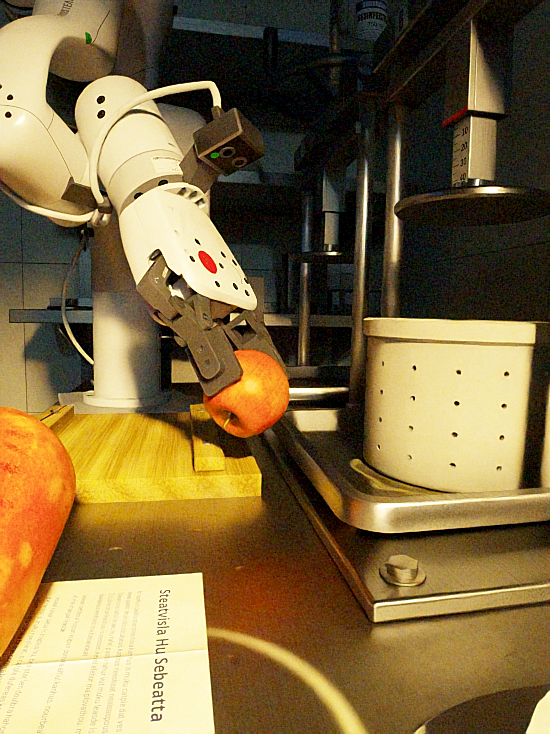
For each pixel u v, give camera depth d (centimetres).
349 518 28.1
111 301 65.4
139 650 20.4
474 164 38.5
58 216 44.3
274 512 35.5
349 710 17.6
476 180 38.5
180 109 67.0
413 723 17.0
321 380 94.1
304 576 26.9
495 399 33.8
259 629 22.2
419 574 24.7
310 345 143.4
